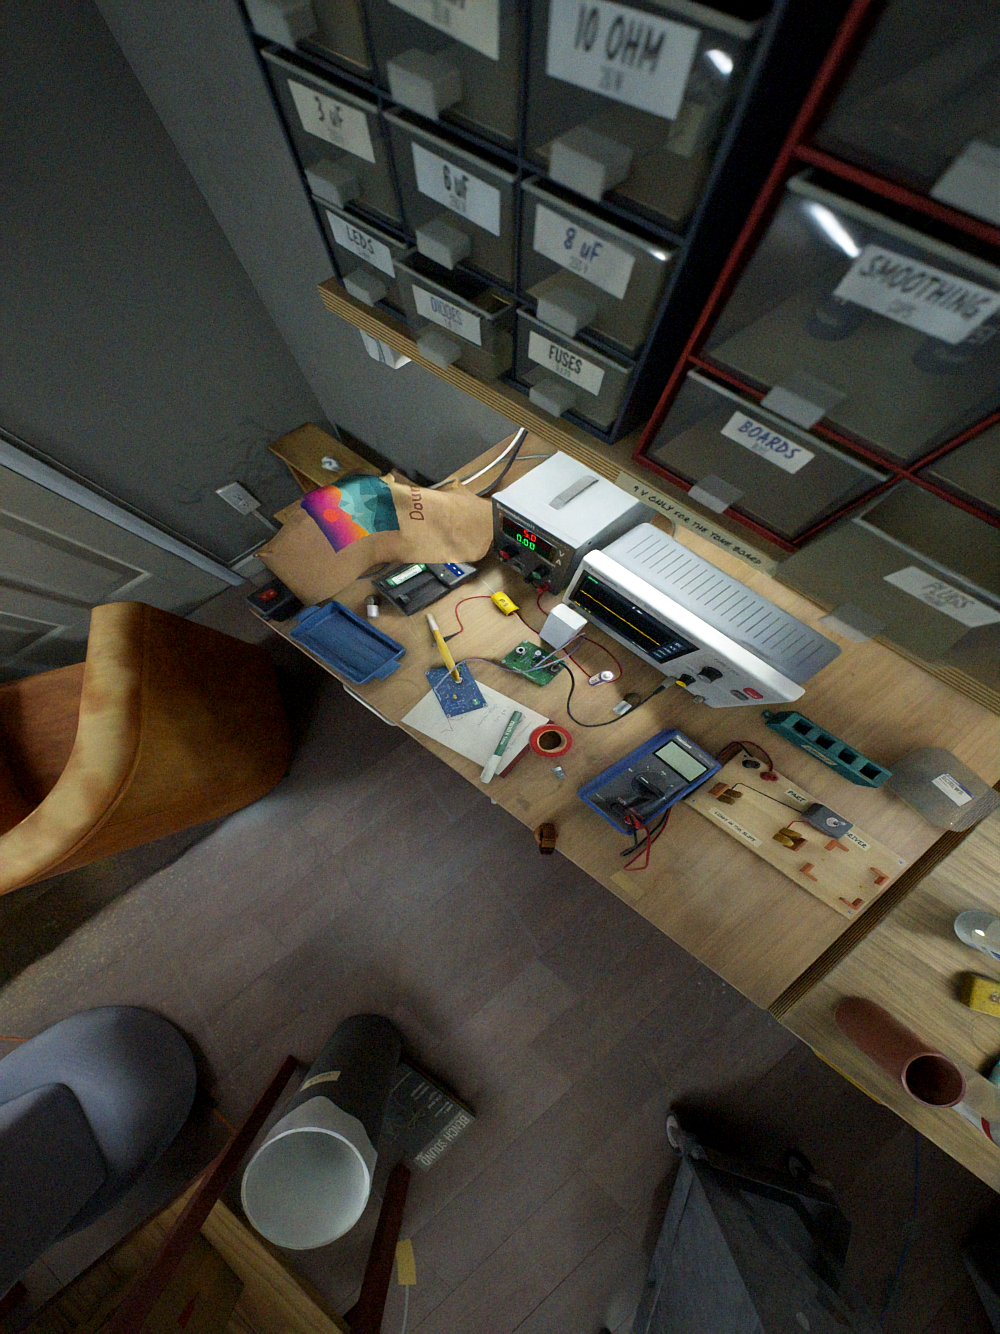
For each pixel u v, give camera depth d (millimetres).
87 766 609
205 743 810
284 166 506
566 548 417
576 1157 1064
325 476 1024
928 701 524
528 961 1166
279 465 1152
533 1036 1125
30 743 904
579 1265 1016
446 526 524
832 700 526
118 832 655
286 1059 1104
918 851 485
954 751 510
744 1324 712
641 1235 1027
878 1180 1046
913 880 485
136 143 575
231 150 538
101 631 733
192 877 1226
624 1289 1005
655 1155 1063
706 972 1154
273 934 1189
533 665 525
